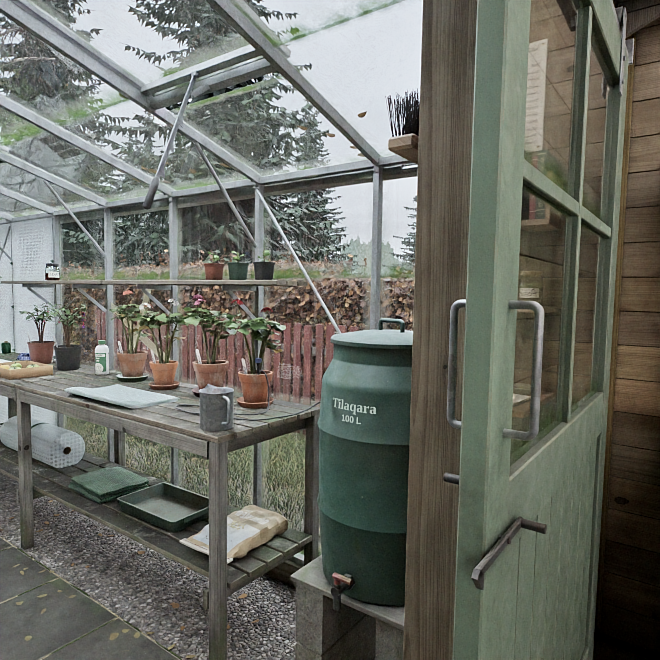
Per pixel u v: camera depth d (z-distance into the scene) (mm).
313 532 2028
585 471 1365
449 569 837
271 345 2038
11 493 3109
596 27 1128
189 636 1847
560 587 1177
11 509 2885
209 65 1513
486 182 651
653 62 1691
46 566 2303
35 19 1444
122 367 2525
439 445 836
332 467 1432
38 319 3049
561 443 1043
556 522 1098
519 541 865
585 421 1260
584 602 1487
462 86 784
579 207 1077
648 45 1693
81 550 2443
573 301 1091
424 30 815
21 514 2442
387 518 1358
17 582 2169
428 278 833
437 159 813
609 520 1832
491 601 716
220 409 1649
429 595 861
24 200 3101
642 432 1759
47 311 3173
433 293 829
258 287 2233
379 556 1374
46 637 1829
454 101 792
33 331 3476
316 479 2023
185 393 2261
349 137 1704
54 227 3254
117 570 2275
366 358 1384
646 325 1736
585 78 1056
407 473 1348
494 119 642
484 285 660
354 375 1389
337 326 1987
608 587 1846
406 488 1352
